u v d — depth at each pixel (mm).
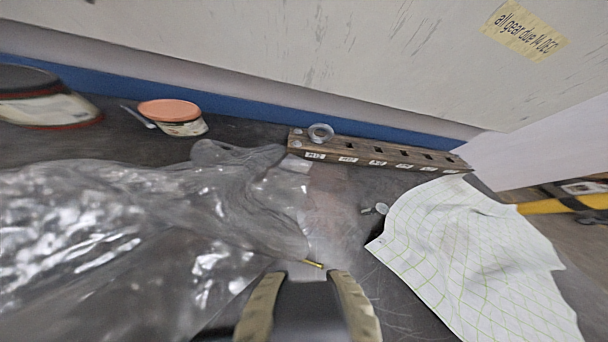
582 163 612
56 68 232
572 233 1588
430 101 271
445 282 175
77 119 210
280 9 157
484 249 234
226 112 321
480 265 209
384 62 208
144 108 204
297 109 318
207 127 272
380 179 298
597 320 197
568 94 261
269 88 279
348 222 212
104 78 248
